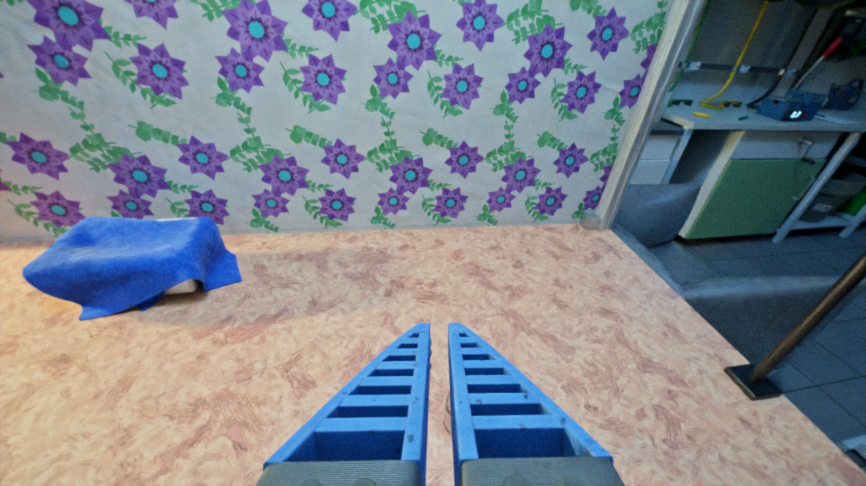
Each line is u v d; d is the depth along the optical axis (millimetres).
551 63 756
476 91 760
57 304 629
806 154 2205
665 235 1548
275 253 800
